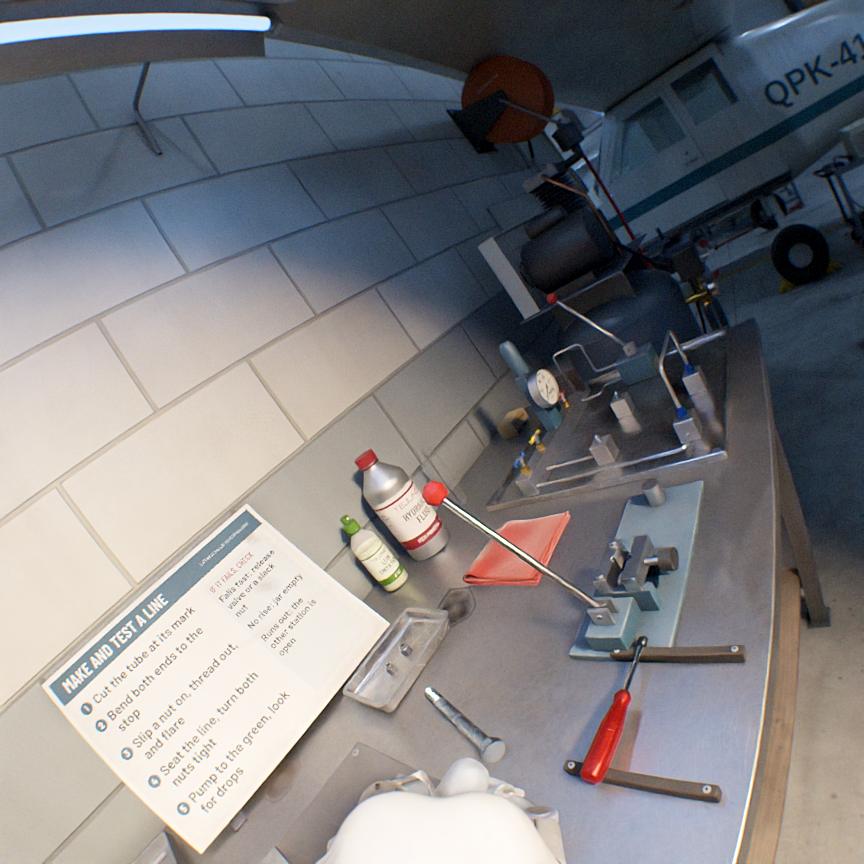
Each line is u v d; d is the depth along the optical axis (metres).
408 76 1.559
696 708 0.290
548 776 0.315
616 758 0.295
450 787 0.172
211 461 0.725
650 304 1.078
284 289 0.919
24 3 0.353
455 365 1.203
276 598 0.651
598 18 1.516
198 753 0.472
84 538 0.556
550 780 0.310
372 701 0.509
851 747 0.645
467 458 1.131
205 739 0.487
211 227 0.838
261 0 0.631
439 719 0.450
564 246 1.058
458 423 1.146
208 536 0.677
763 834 0.517
